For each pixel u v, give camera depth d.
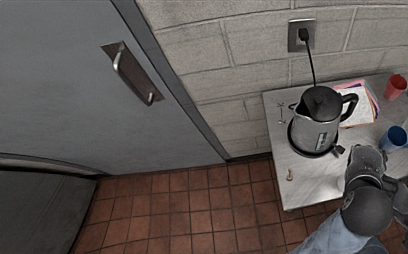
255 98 0.899
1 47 0.451
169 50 0.590
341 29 0.671
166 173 1.443
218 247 1.171
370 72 0.914
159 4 0.462
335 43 0.721
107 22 0.452
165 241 1.165
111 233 1.172
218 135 1.119
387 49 0.802
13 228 0.929
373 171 0.325
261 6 0.545
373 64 0.868
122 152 1.076
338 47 0.741
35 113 0.660
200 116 0.918
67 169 1.140
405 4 0.620
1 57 0.472
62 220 1.093
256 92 0.865
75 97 0.635
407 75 1.007
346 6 0.596
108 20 0.449
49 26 0.428
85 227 1.188
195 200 1.344
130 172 1.381
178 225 1.232
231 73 0.740
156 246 1.144
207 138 1.114
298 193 0.627
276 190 1.415
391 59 0.864
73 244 1.140
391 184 0.470
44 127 0.738
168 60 0.621
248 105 0.933
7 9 0.391
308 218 1.303
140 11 0.458
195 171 1.469
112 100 0.696
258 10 0.553
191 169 1.476
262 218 1.299
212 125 1.016
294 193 0.627
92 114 0.734
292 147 0.701
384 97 0.842
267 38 0.644
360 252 0.823
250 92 0.857
